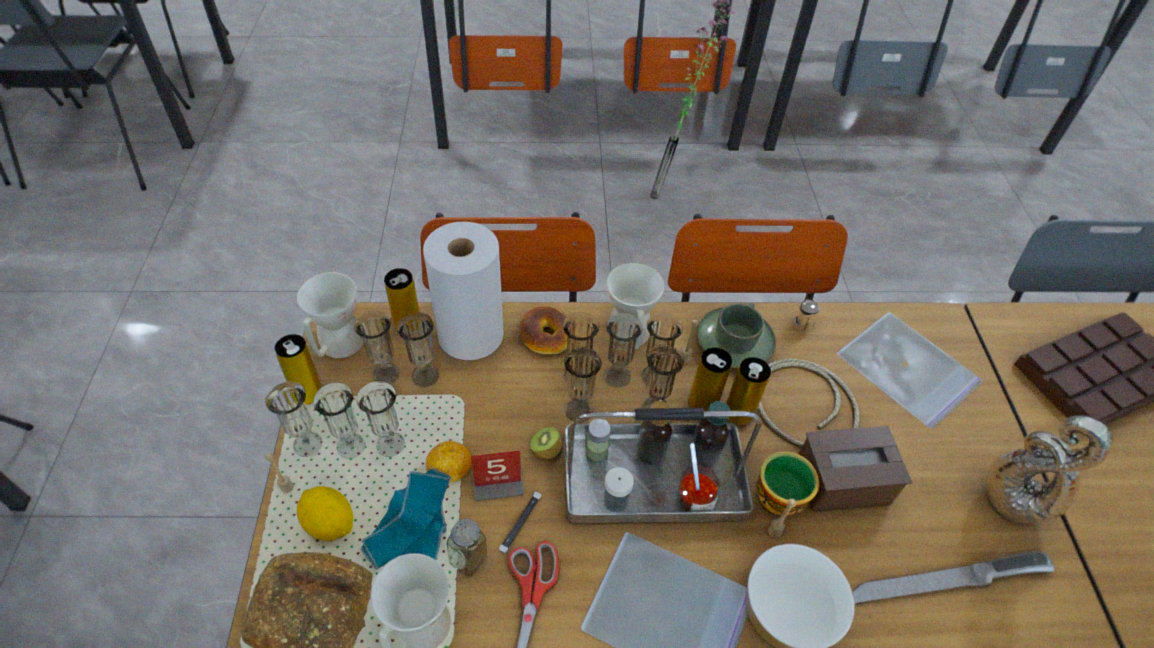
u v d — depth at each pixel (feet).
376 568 3.694
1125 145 10.105
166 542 6.300
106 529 6.359
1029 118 10.447
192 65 10.888
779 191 9.323
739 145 9.761
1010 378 4.518
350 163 9.515
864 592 3.656
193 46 11.217
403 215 8.918
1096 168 9.766
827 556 3.788
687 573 3.721
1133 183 9.587
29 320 7.800
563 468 4.081
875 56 8.239
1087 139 10.168
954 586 3.671
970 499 4.001
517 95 10.524
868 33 11.812
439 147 9.707
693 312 4.807
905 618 3.594
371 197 9.111
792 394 4.417
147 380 7.347
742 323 4.680
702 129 10.103
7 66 8.238
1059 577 3.731
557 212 8.999
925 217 9.075
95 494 6.563
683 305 4.843
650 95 10.586
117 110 8.585
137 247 8.507
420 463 4.078
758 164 9.653
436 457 3.973
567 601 3.623
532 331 4.562
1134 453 4.196
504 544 3.784
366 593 3.478
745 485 3.934
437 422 4.245
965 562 3.776
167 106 9.147
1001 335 4.732
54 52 8.434
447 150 9.714
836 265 5.282
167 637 5.808
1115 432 4.284
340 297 4.462
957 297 8.249
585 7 12.135
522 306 4.812
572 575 3.705
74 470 6.707
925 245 8.764
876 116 10.384
